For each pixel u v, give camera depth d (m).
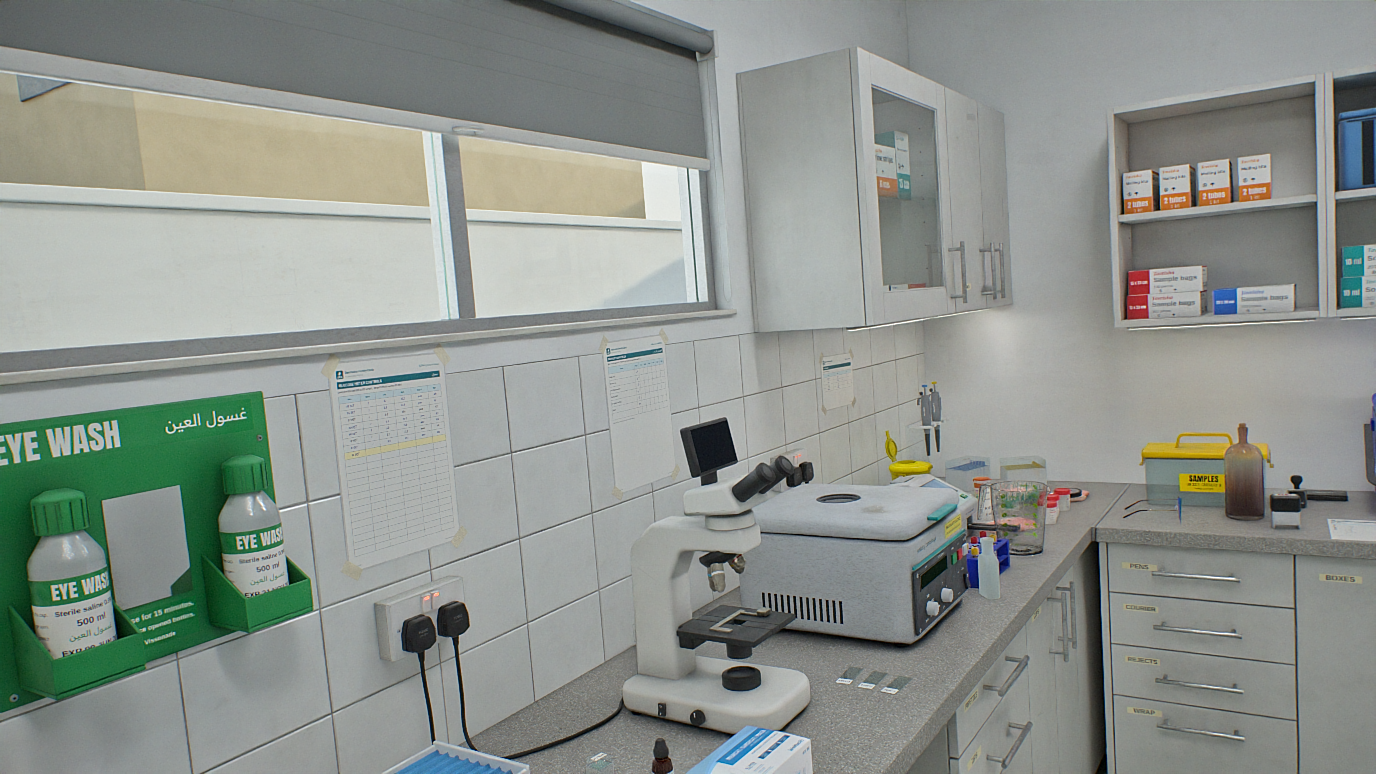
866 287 2.185
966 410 3.319
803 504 1.969
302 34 1.348
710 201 2.275
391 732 1.429
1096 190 3.010
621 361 1.909
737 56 2.310
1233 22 2.760
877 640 1.811
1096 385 3.079
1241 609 2.426
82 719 1.074
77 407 1.074
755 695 1.515
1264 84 2.510
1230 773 2.485
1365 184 2.439
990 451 3.290
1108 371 3.055
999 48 3.117
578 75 1.853
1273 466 2.633
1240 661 2.442
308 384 1.319
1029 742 2.157
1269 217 2.742
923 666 1.707
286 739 1.284
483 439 1.594
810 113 2.207
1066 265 3.085
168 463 1.152
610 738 1.516
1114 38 2.932
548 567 1.723
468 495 1.564
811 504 1.962
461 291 1.627
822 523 1.841
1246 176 2.591
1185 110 2.750
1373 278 2.475
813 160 2.217
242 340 1.288
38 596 0.990
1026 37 3.069
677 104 2.139
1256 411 2.845
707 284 2.268
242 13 1.274
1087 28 2.969
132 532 1.115
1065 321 3.107
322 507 1.336
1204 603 2.471
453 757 1.262
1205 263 2.843
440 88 1.559
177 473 1.161
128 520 1.111
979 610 1.976
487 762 1.239
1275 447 2.830
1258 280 2.775
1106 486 3.035
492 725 1.602
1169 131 2.853
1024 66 3.082
